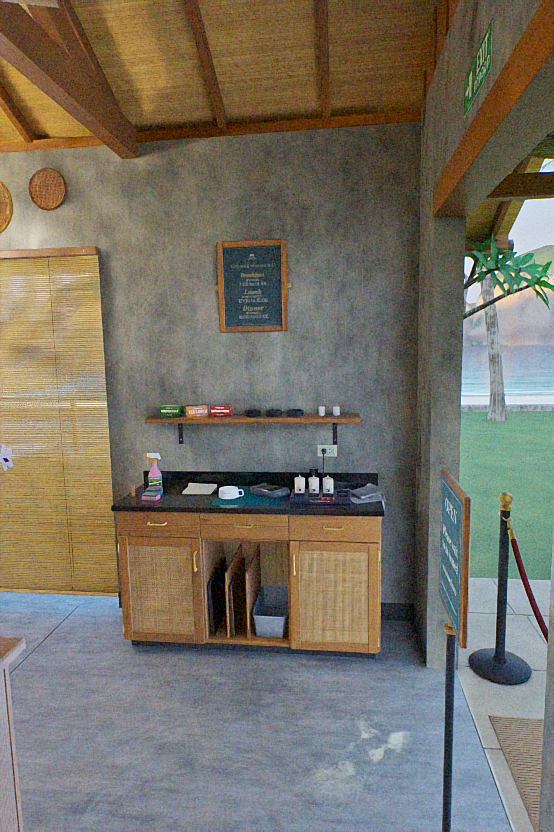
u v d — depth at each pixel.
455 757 2.274
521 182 2.806
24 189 3.356
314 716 2.543
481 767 2.217
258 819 1.996
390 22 2.600
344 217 3.126
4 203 3.378
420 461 3.087
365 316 3.185
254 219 3.195
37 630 3.381
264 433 3.361
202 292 3.294
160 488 3.221
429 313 2.752
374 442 3.277
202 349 3.342
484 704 2.604
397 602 3.393
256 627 3.052
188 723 2.514
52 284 3.353
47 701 2.694
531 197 2.838
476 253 3.836
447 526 1.460
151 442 3.468
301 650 3.050
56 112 3.179
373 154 3.060
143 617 3.072
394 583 3.379
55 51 2.309
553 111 1.422
